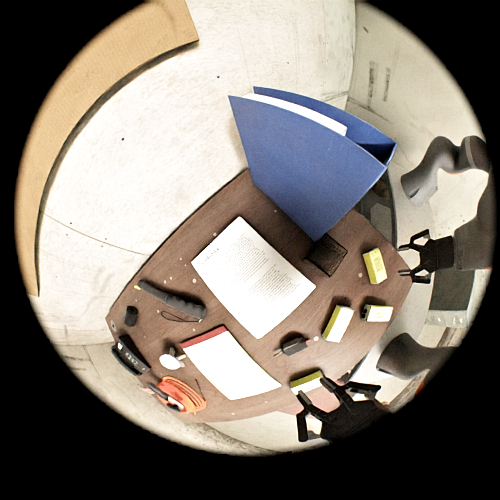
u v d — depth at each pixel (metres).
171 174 0.357
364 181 0.119
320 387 0.159
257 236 0.383
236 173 0.569
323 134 0.125
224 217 0.451
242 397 0.170
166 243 0.447
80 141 0.090
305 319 0.290
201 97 0.251
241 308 0.310
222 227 0.437
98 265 0.271
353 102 0.676
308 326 0.280
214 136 0.373
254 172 0.396
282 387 0.187
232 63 0.212
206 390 0.188
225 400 0.163
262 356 0.257
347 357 0.200
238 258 0.366
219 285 0.343
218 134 0.377
